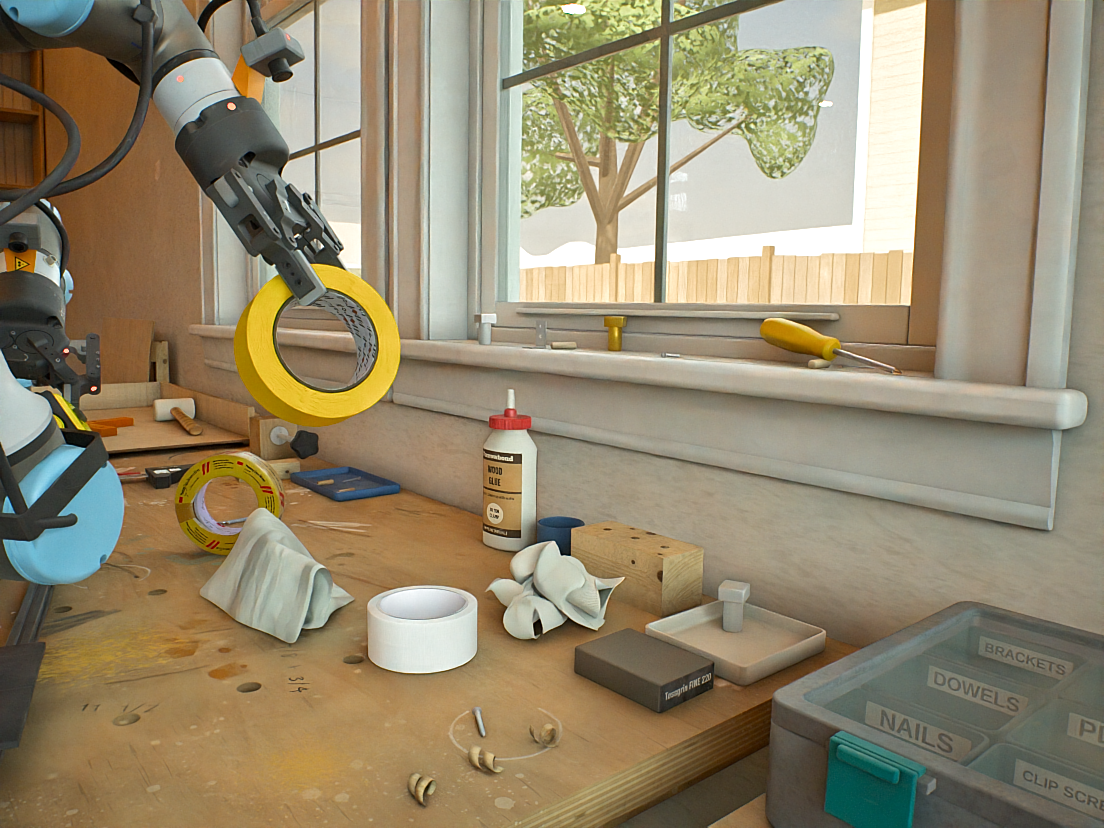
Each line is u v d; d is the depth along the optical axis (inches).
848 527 31.96
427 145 53.46
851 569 31.97
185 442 70.16
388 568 39.52
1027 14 25.12
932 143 31.61
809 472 32.63
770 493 34.71
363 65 58.90
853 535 31.81
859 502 31.53
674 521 39.04
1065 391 24.47
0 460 17.85
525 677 28.00
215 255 87.18
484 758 22.23
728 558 36.67
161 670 27.83
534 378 45.48
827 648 30.74
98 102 128.59
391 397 59.20
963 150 27.19
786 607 34.43
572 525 41.84
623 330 45.47
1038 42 24.94
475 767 22.36
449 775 21.94
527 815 20.29
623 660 27.17
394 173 55.67
